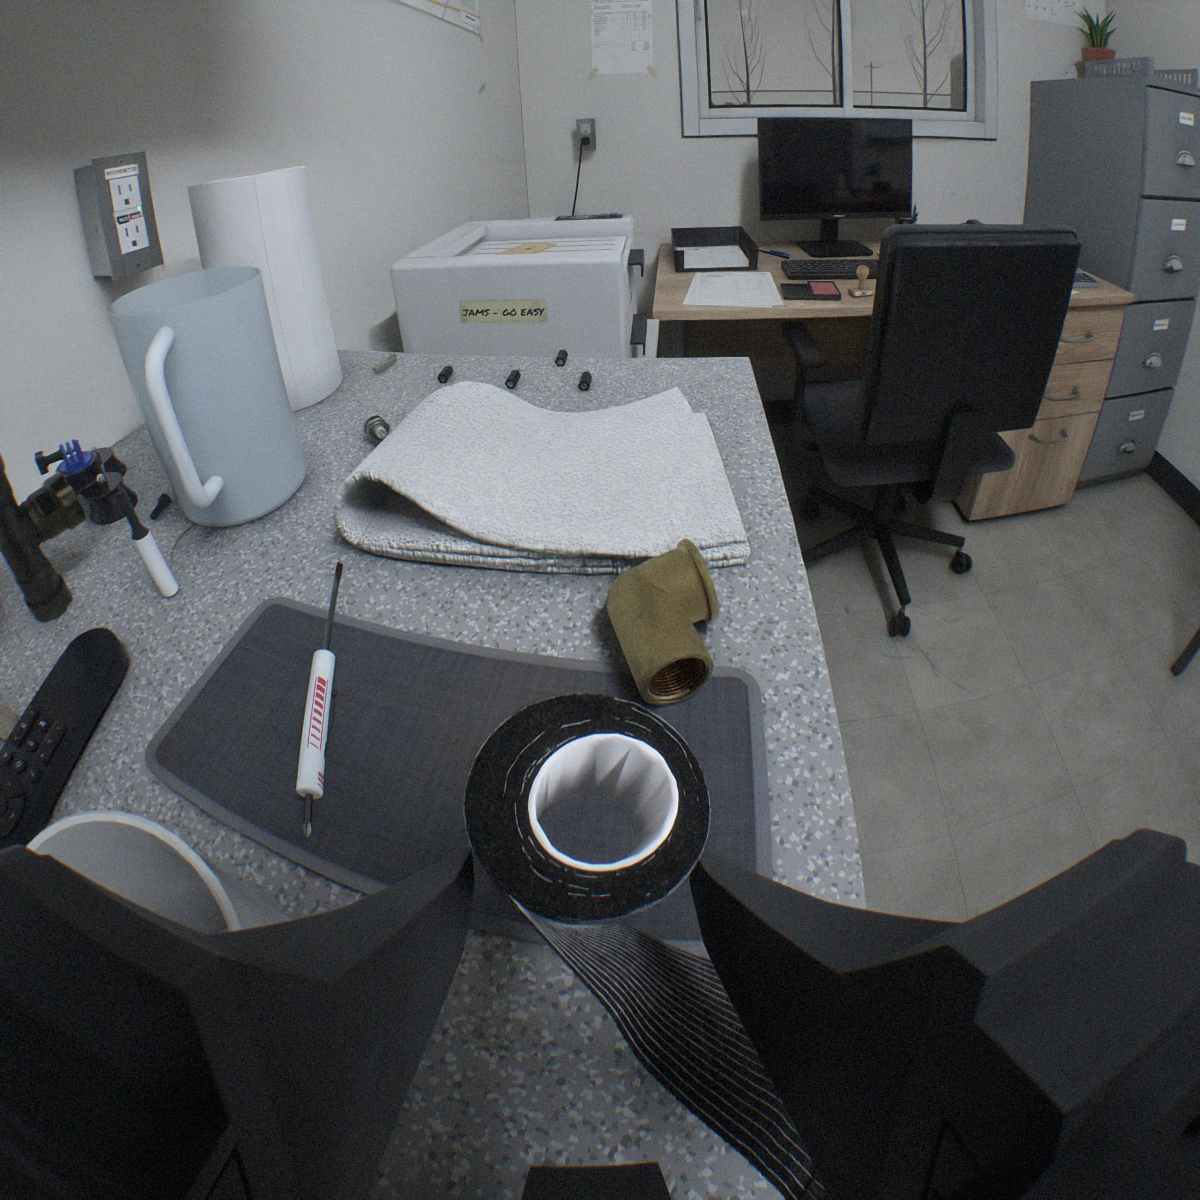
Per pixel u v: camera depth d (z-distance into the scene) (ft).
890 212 5.162
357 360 1.892
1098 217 3.995
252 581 0.829
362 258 2.859
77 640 0.528
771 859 0.374
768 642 0.711
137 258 1.274
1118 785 1.319
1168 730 1.419
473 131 4.566
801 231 5.924
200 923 0.187
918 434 2.913
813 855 0.373
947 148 5.391
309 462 1.245
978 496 4.096
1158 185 3.252
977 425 2.769
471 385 1.302
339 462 1.251
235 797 0.403
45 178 1.030
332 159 2.561
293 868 0.336
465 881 0.181
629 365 1.761
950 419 2.803
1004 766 1.943
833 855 0.366
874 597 3.705
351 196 2.747
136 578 0.764
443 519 0.898
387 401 1.577
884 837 1.806
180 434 0.774
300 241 1.495
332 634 0.723
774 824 0.427
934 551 4.036
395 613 0.798
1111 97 3.602
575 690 0.647
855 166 5.112
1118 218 3.685
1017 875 1.164
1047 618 2.935
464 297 2.574
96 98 1.192
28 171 0.967
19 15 0.845
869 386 2.951
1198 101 2.933
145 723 0.469
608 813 0.460
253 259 1.369
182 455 0.771
